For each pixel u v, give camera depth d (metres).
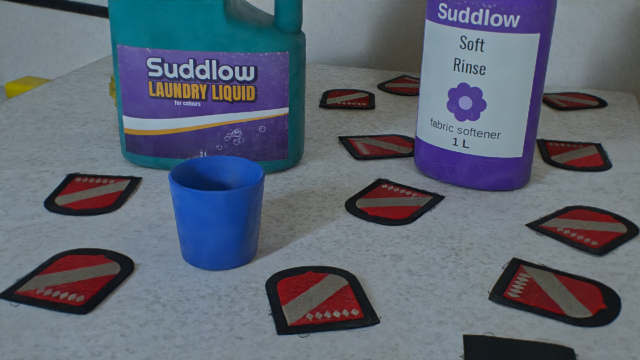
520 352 0.421
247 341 0.428
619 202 0.618
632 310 0.469
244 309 0.458
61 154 0.682
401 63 1.061
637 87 0.990
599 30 0.976
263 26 0.614
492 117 0.601
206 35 0.599
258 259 0.515
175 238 0.540
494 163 0.617
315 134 0.749
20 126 0.747
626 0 0.954
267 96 0.621
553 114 0.828
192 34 0.599
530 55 0.581
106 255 0.511
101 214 0.571
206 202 0.472
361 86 0.911
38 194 0.602
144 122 0.635
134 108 0.633
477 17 0.577
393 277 0.497
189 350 0.419
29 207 0.580
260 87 0.617
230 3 0.602
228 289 0.478
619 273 0.511
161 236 0.542
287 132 0.641
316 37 1.079
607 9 0.964
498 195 0.624
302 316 0.448
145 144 0.643
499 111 0.599
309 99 0.857
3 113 0.782
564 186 0.645
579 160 0.696
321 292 0.473
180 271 0.497
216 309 0.457
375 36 1.056
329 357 0.416
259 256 0.519
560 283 0.492
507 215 0.589
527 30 0.573
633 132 0.779
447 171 0.635
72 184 0.615
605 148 0.734
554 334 0.443
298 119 0.647
